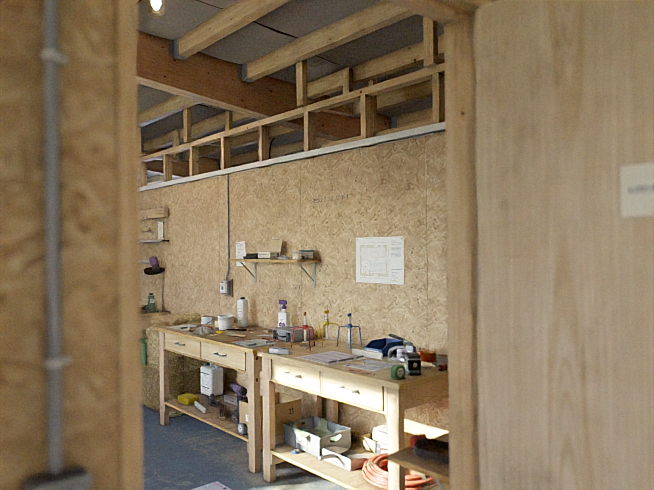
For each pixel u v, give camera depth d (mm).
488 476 1357
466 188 1458
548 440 1239
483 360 1365
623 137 1115
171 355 4835
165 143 7015
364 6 3497
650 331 1080
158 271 5925
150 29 3980
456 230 1483
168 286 5893
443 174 3228
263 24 3817
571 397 1199
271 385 3481
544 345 1245
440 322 3251
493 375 1344
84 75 772
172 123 6423
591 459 1167
